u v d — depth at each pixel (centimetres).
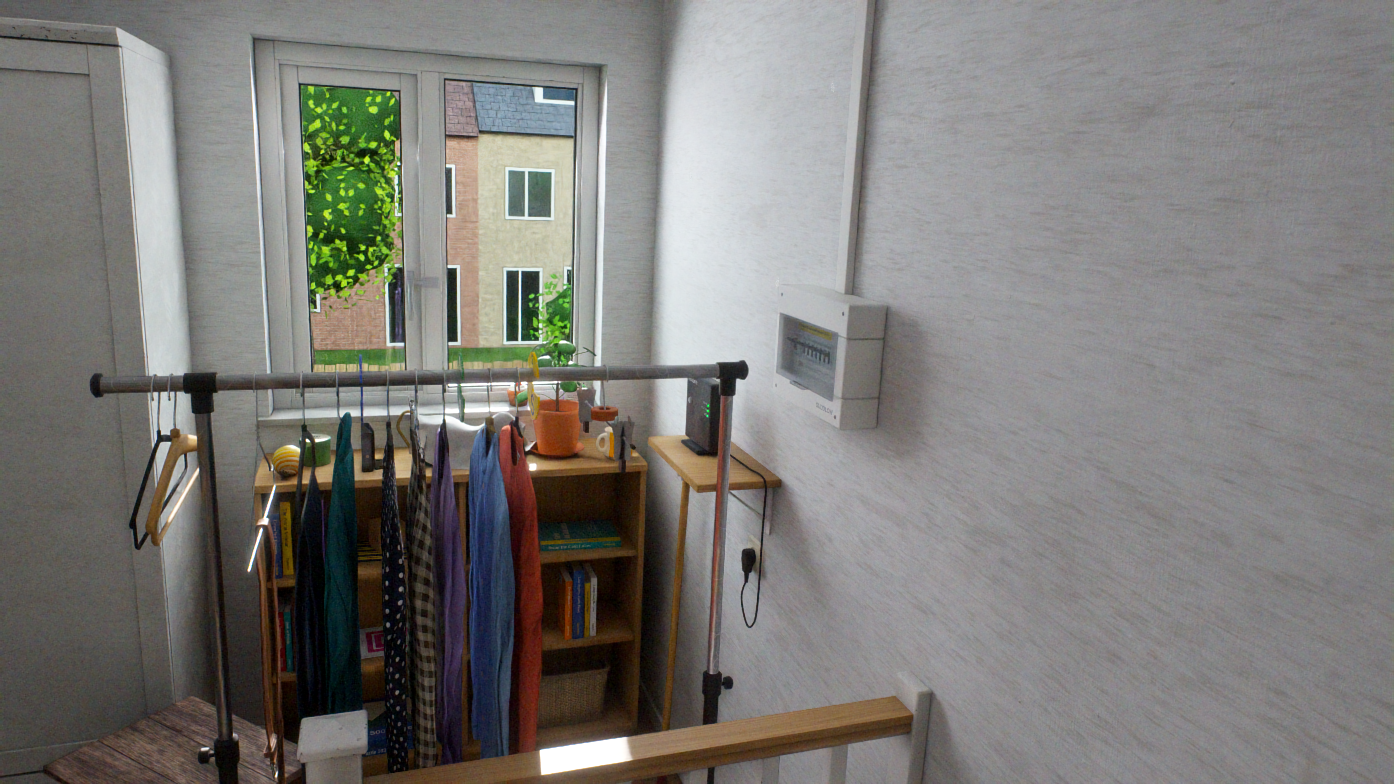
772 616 221.3
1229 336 100.8
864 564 178.4
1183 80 105.6
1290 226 93.7
